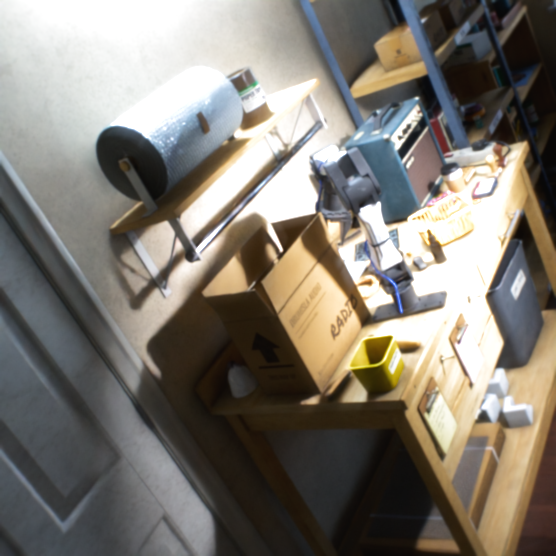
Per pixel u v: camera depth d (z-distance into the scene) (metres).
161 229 1.951
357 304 1.944
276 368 1.793
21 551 1.511
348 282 1.924
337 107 2.744
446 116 2.616
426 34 2.507
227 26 2.290
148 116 1.697
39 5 1.732
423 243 2.208
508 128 3.366
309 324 1.769
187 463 1.896
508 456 2.297
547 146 4.153
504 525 2.077
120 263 1.825
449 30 2.829
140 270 1.874
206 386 1.951
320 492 2.341
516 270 2.598
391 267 1.866
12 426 1.538
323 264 1.846
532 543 2.223
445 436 1.793
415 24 2.469
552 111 4.023
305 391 1.795
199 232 2.065
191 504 1.901
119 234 1.835
